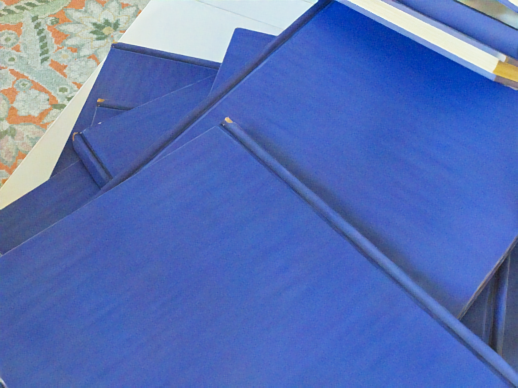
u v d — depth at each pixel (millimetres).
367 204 357
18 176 519
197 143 364
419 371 297
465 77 404
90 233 335
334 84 401
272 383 295
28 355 302
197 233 334
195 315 311
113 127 413
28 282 320
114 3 1472
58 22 1441
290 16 592
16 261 326
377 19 405
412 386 294
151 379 296
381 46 417
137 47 512
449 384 294
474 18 412
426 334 306
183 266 325
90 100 484
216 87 415
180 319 310
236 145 363
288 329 308
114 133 411
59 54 1392
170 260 326
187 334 307
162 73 498
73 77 1358
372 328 308
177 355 301
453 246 343
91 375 297
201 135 367
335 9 435
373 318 310
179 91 429
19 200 399
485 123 385
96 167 398
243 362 300
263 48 417
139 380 295
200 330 308
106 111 450
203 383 295
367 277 321
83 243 332
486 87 399
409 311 312
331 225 338
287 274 322
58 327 308
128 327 308
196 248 330
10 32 1426
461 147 376
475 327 332
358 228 349
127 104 453
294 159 372
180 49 590
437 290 330
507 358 336
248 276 322
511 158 372
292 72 406
